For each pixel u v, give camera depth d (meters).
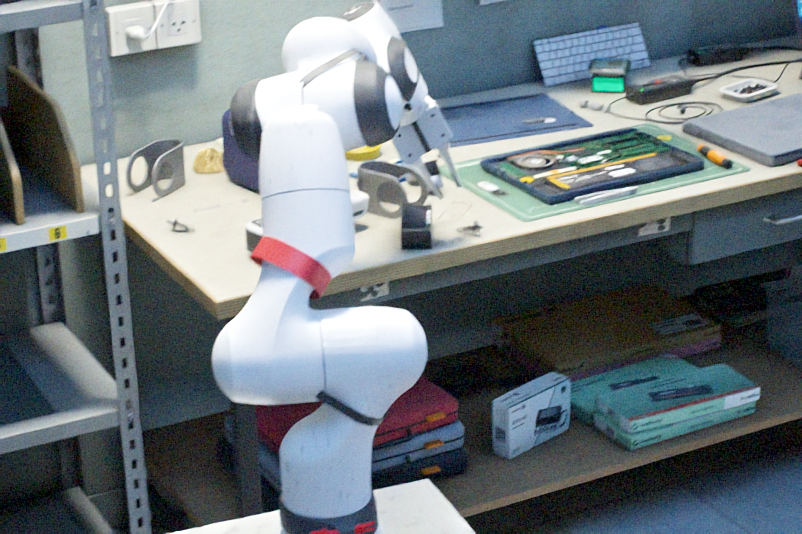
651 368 3.724
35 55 3.313
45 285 3.470
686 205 3.211
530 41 3.810
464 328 3.968
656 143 3.412
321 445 2.290
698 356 3.832
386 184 3.198
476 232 3.066
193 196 3.266
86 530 3.484
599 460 3.440
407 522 2.578
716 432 3.527
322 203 2.269
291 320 2.245
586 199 3.189
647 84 3.696
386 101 2.362
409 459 3.327
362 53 2.430
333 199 2.278
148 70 3.442
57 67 3.357
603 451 3.471
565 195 3.182
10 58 3.309
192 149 3.496
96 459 3.657
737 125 3.468
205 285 2.903
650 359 3.763
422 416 3.341
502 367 3.809
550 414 3.502
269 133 2.302
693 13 3.979
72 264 3.497
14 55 3.311
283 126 2.291
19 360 3.351
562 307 3.938
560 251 3.164
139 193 3.287
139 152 3.272
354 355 2.244
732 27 4.040
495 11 3.748
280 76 2.406
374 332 2.253
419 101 2.888
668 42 3.973
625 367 3.732
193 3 3.407
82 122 3.414
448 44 3.722
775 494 3.785
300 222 2.262
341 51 2.439
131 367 3.145
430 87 3.736
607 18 3.880
